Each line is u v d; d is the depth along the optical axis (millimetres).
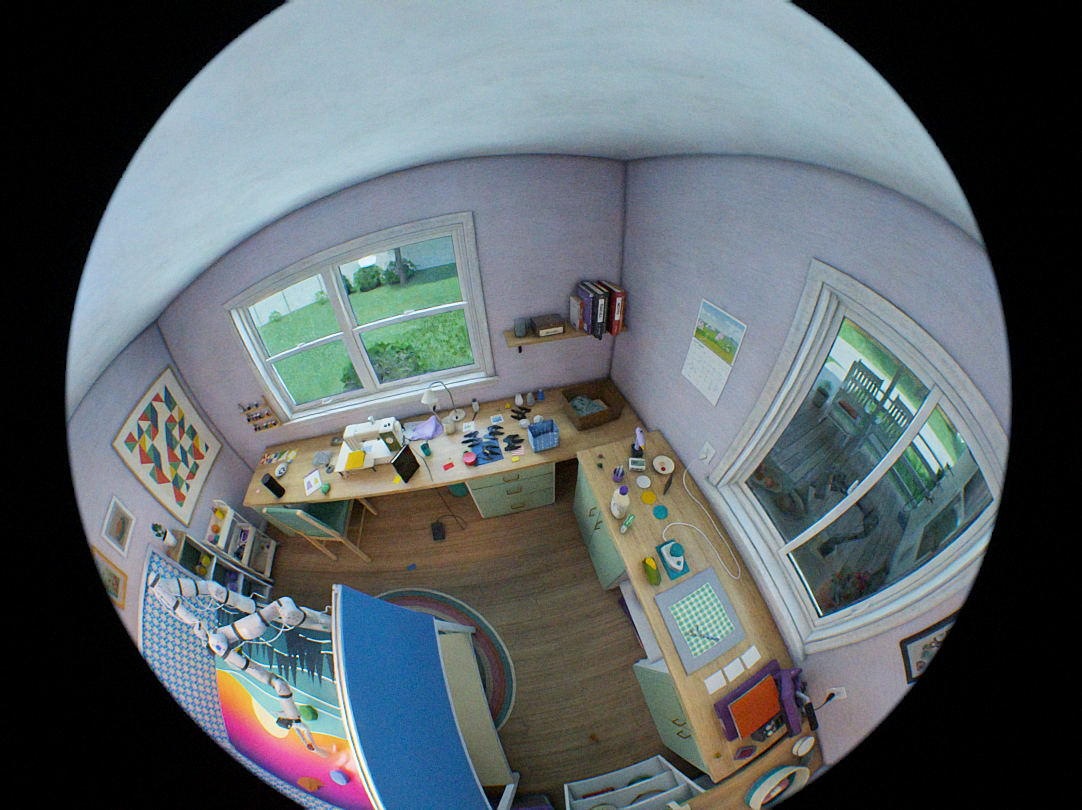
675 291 1221
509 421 1937
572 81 289
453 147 769
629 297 1673
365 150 505
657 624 809
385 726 239
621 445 1584
